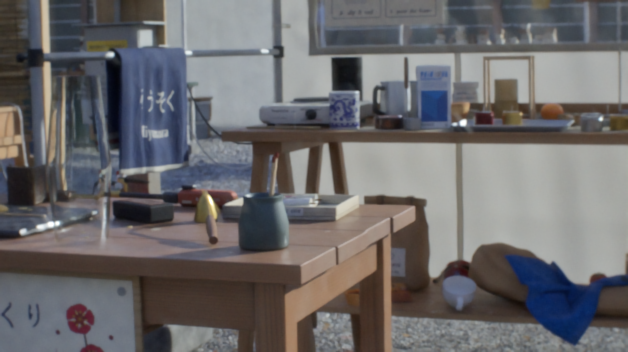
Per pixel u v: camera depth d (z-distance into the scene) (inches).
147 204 63.46
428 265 134.70
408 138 118.85
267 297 51.98
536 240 142.51
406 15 143.96
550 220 141.61
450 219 146.39
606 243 139.82
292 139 123.20
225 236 58.43
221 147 472.30
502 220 144.15
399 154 147.49
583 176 139.99
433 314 121.90
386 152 148.16
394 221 64.23
